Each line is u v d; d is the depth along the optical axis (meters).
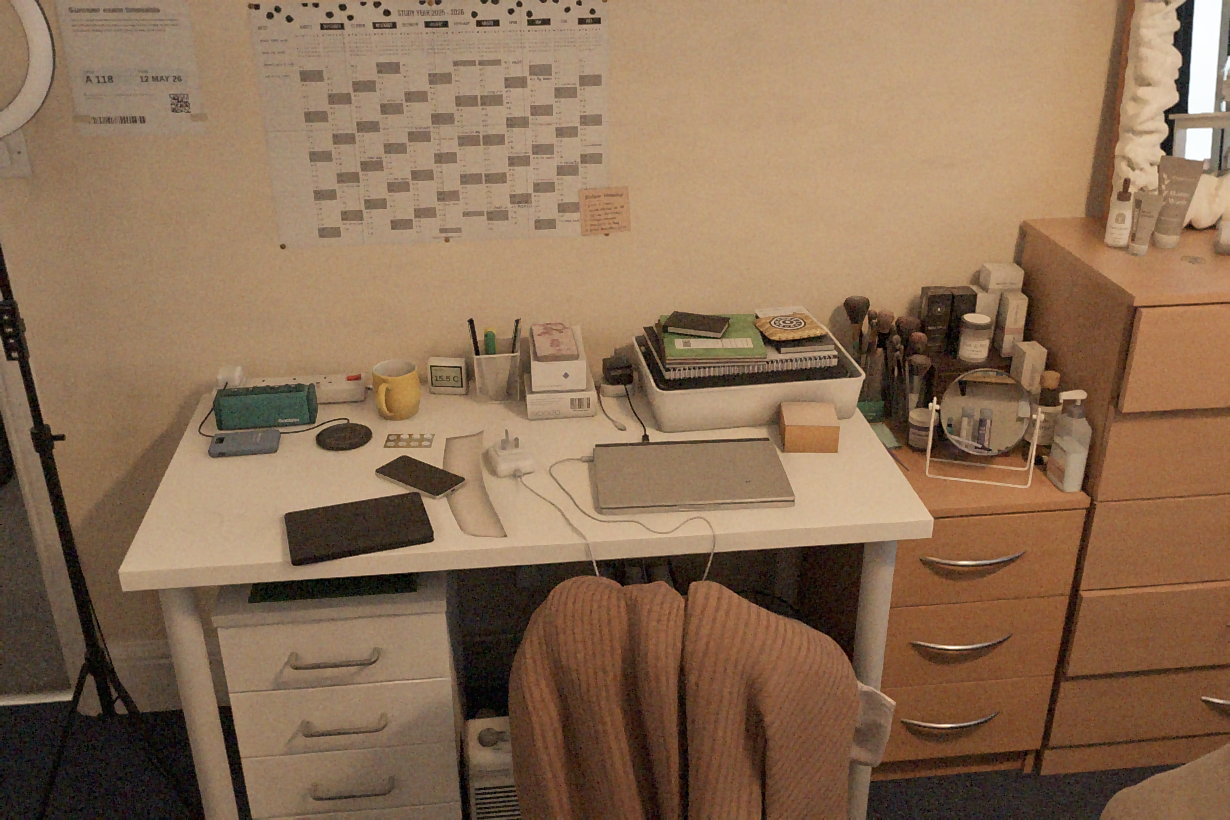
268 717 1.912
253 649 1.852
